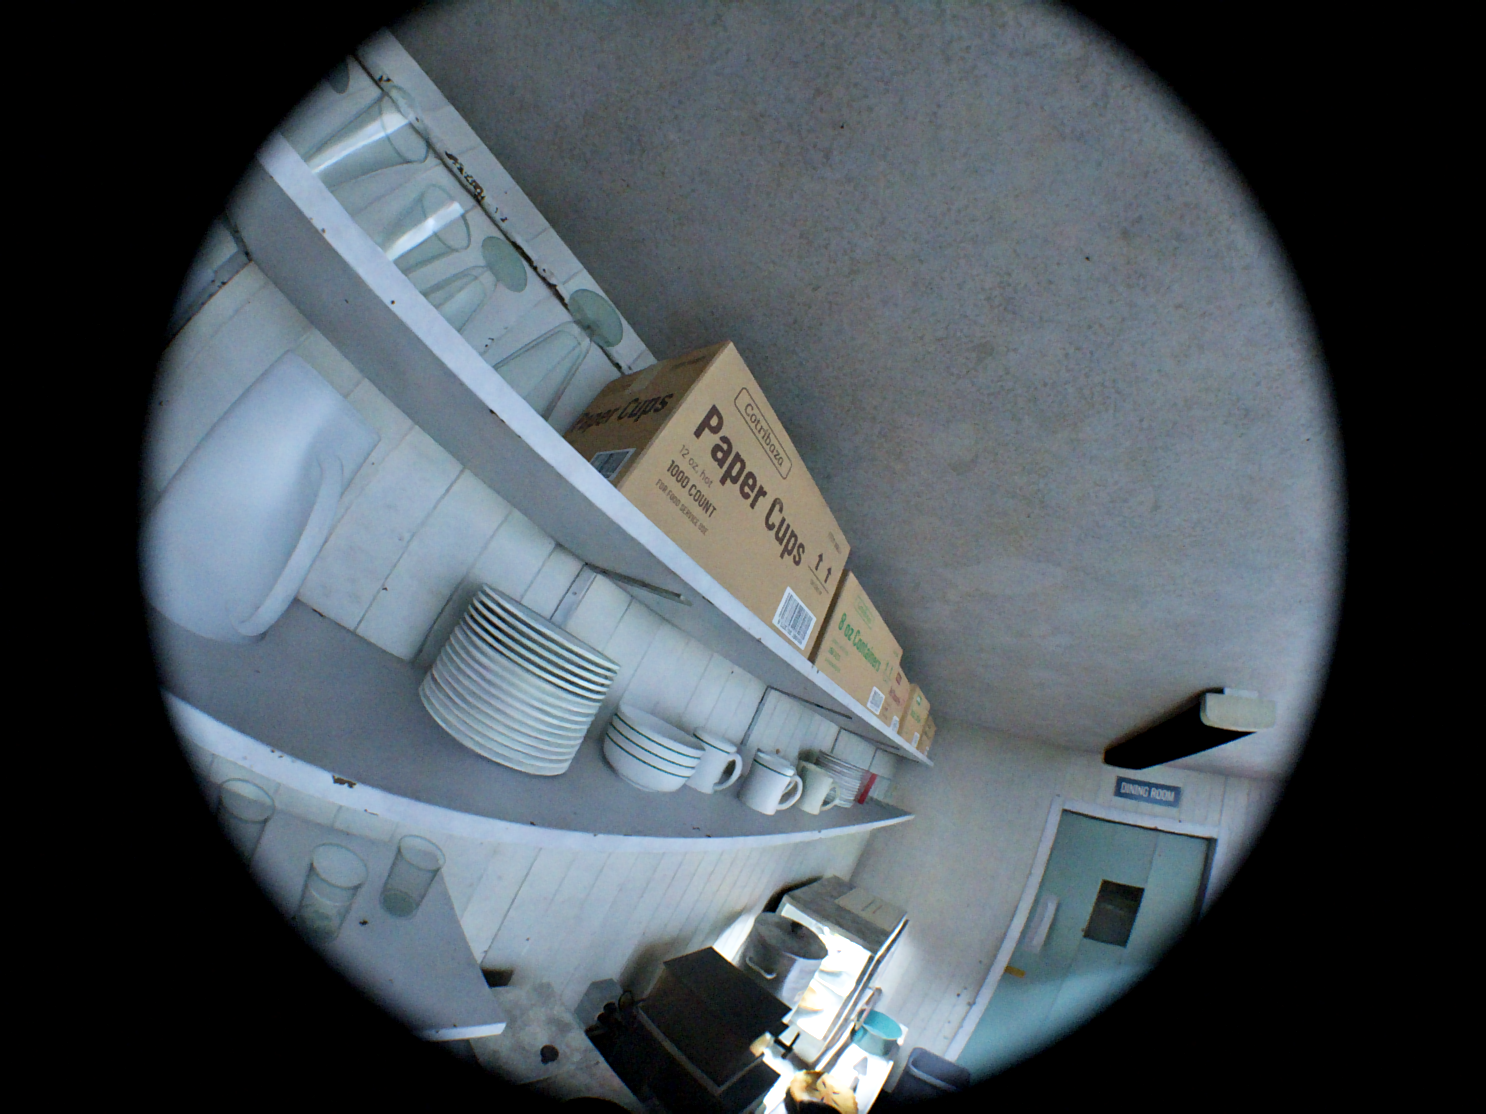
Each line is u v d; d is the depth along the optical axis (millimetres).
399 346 201
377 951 170
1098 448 382
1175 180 144
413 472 383
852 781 1004
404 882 281
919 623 1094
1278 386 184
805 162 294
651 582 440
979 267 305
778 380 569
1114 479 399
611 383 548
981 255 294
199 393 182
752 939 772
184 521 173
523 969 434
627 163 353
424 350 187
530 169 390
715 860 853
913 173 262
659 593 448
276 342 241
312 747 142
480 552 455
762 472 456
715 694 817
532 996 353
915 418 506
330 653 252
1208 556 378
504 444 264
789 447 496
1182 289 202
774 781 648
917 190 274
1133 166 159
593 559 507
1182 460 317
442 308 382
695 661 766
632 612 646
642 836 322
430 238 350
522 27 216
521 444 245
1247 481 269
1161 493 367
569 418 539
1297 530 246
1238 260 149
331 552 313
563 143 346
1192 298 200
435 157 322
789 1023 744
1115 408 332
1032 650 903
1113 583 545
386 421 352
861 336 441
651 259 468
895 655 915
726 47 217
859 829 846
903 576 899
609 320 570
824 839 1403
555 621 533
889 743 1139
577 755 460
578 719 338
